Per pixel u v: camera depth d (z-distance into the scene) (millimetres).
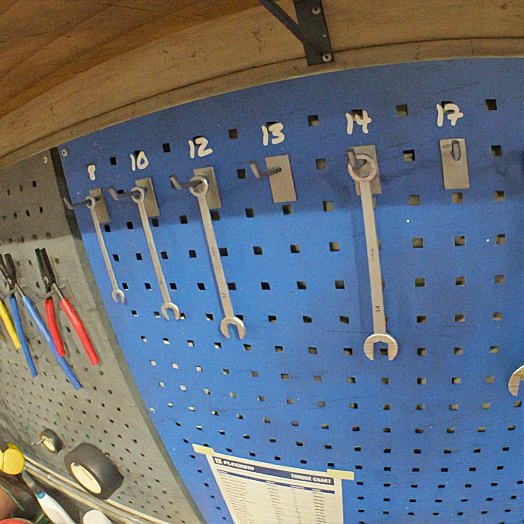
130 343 540
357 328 401
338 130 335
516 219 303
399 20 297
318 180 359
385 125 318
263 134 360
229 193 396
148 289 519
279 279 412
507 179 294
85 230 490
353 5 306
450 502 451
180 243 440
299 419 479
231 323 457
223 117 367
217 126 373
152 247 435
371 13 303
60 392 694
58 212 499
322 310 408
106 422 665
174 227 435
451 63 277
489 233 317
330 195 360
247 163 377
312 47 307
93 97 439
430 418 410
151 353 530
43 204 506
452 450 416
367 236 343
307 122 342
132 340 535
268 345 450
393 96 306
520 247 310
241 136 369
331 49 323
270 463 536
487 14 263
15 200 530
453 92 286
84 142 439
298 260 396
